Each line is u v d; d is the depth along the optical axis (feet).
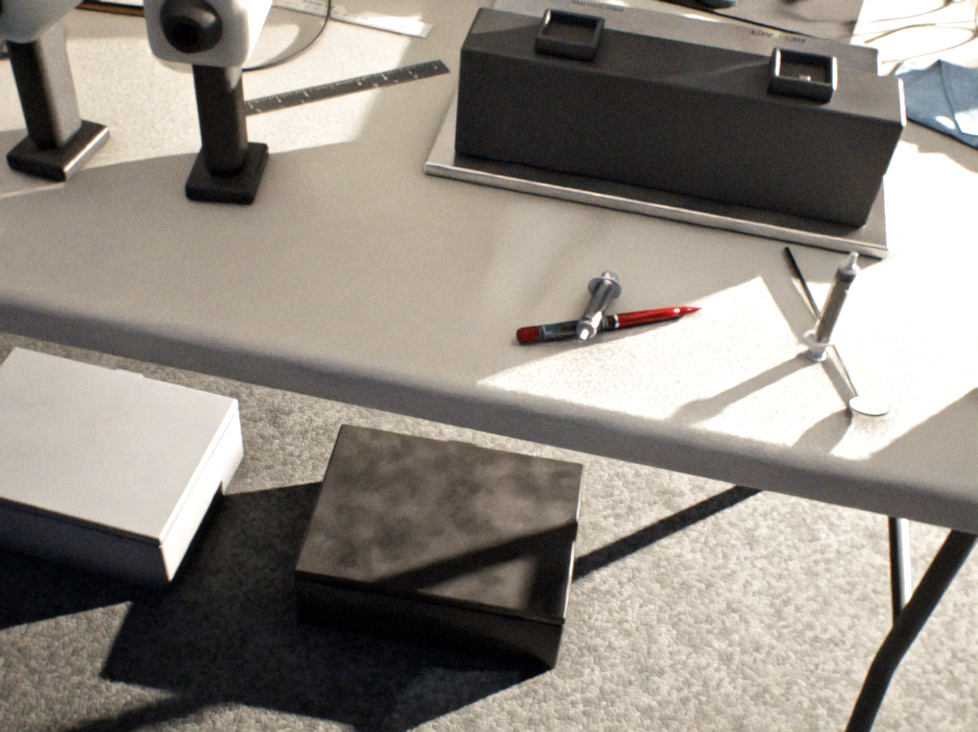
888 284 2.938
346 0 3.759
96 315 2.685
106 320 2.683
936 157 3.353
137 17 3.598
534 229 2.997
